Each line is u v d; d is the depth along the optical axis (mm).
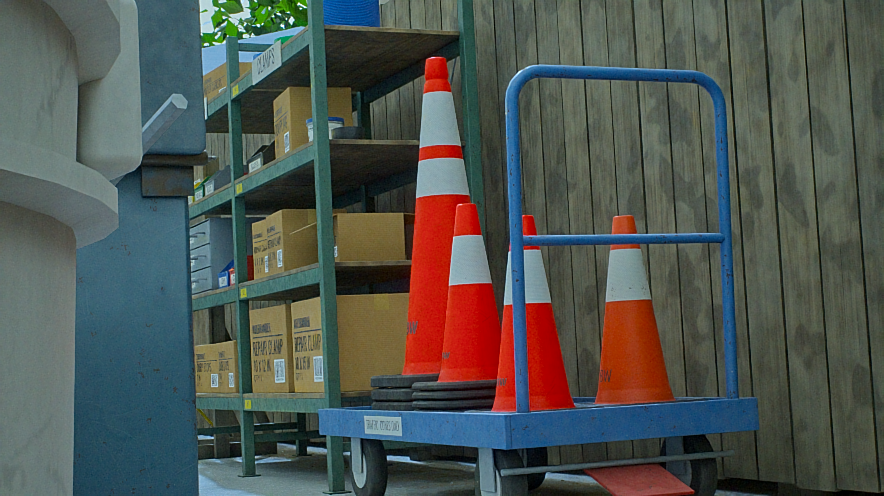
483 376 3480
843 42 3150
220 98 5477
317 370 4542
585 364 4237
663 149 3827
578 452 4284
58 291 212
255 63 5016
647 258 3911
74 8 212
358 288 5634
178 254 1933
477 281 3536
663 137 3826
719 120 3231
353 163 4919
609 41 4079
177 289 1928
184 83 1915
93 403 1871
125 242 1906
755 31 3444
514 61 4637
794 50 3308
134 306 1903
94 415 1870
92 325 1879
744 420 3199
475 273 3539
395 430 3538
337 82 5341
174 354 1918
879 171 3049
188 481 1910
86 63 247
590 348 4208
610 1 4070
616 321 3351
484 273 3552
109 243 1898
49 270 205
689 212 3718
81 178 198
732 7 3529
